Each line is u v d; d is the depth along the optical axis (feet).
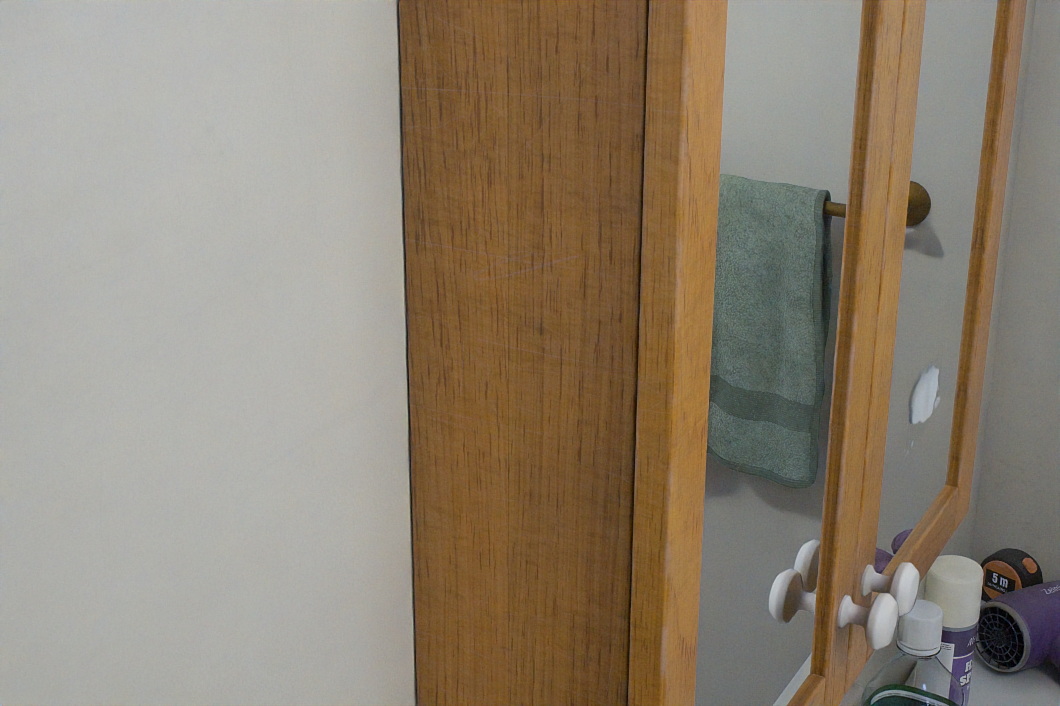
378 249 2.450
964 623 5.322
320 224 2.309
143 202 1.981
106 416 1.994
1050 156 6.067
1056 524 6.528
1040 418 6.416
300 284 2.294
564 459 2.492
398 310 2.531
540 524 2.555
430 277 2.501
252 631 2.348
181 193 2.038
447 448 2.594
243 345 2.206
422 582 2.712
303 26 2.191
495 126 2.358
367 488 2.549
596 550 2.519
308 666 2.495
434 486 2.632
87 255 1.914
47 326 1.878
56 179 1.848
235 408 2.216
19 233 1.814
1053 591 6.042
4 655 1.917
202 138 2.054
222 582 2.264
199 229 2.081
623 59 2.227
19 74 1.771
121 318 1.985
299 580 2.430
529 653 2.651
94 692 2.070
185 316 2.089
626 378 2.391
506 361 2.484
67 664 2.016
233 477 2.241
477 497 2.597
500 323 2.466
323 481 2.437
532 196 2.367
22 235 1.818
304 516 2.410
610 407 2.421
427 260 2.493
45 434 1.908
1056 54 5.938
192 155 2.043
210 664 2.275
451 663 2.740
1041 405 6.396
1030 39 5.946
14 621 1.921
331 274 2.355
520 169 2.361
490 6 2.298
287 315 2.280
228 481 2.233
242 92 2.105
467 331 2.501
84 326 1.931
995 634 5.967
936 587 5.310
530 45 2.288
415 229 2.485
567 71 2.273
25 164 1.803
